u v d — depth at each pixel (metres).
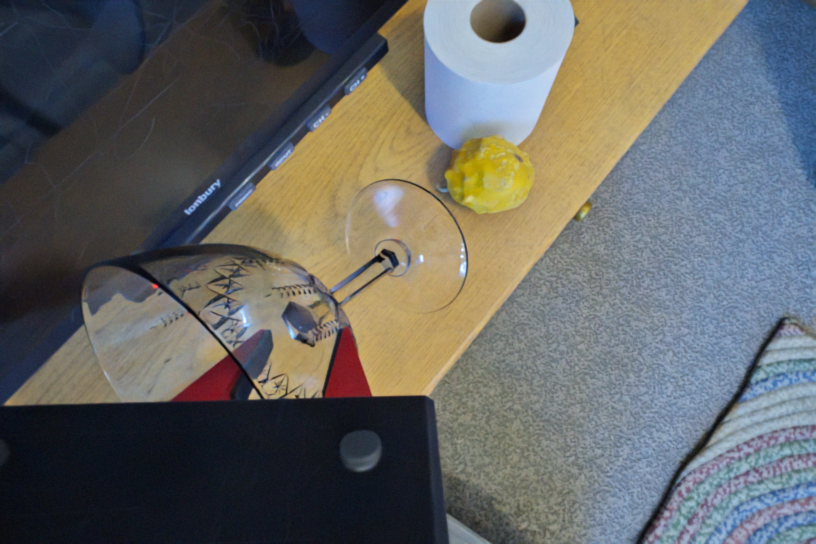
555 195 0.378
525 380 0.879
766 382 0.846
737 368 0.870
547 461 0.841
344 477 0.056
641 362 0.880
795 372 0.850
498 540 0.810
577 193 0.378
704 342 0.885
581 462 0.838
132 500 0.053
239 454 0.060
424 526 0.050
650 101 0.397
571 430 0.853
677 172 0.978
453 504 0.828
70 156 0.215
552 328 0.903
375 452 0.058
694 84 1.031
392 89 0.411
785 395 0.841
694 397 0.859
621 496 0.821
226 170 0.314
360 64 0.347
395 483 0.055
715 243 0.934
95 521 0.051
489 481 0.836
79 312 0.288
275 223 0.382
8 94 0.178
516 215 0.375
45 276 0.249
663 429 0.847
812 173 0.965
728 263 0.923
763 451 0.819
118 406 0.069
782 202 0.951
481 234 0.372
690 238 0.939
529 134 0.394
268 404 0.070
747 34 1.059
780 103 1.010
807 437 0.826
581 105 0.399
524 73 0.296
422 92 0.409
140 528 0.050
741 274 0.916
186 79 0.239
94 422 0.066
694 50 0.409
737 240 0.934
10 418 0.067
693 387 0.864
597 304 0.912
